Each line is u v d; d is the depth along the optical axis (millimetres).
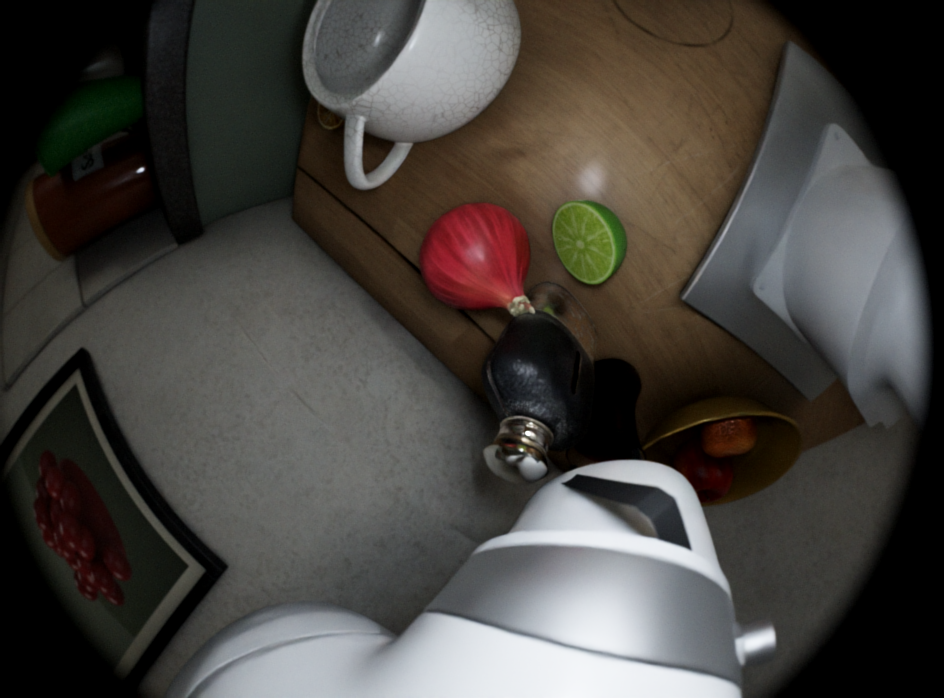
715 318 106
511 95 95
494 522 236
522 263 125
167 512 77
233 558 98
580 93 78
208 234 188
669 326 137
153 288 130
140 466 79
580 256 125
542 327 122
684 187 82
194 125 84
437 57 53
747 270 77
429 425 254
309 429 187
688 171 75
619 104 72
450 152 138
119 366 90
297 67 114
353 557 152
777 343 80
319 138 166
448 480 235
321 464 179
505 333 129
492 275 120
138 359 106
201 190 148
